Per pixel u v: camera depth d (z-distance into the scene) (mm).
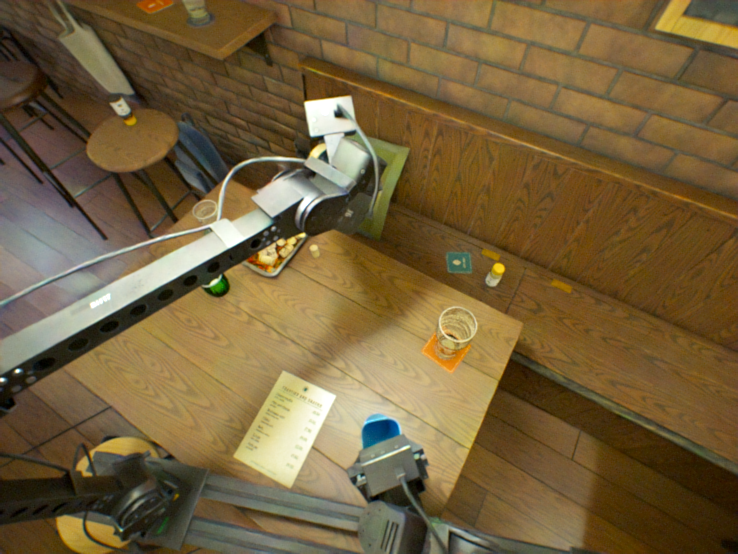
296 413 821
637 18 748
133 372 875
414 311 943
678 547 1288
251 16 1177
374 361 879
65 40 1863
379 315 940
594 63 849
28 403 1571
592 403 1197
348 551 685
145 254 1045
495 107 1060
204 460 777
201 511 1364
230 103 1752
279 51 1325
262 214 419
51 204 2135
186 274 363
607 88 875
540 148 1024
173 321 939
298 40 1241
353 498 739
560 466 1420
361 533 444
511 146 1064
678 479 1315
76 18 1829
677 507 1347
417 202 1449
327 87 1270
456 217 1398
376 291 974
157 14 1193
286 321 935
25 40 2405
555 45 861
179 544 667
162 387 856
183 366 880
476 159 1169
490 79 1004
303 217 427
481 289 1308
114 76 2019
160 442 796
